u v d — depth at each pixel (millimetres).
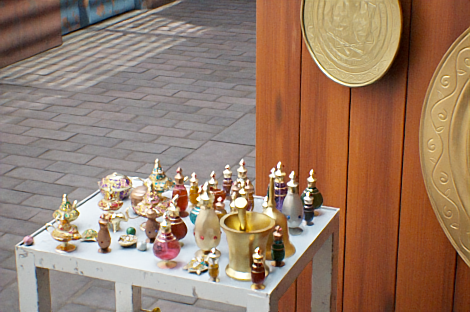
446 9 1368
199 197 1384
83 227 1413
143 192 1444
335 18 1492
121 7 6217
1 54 4936
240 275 1250
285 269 1283
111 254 1327
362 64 1468
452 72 1344
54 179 3476
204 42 5507
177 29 5823
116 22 6014
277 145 1693
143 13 6300
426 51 1409
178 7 6471
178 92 4536
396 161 1497
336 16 1490
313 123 1615
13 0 4974
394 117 1481
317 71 1582
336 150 1588
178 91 4556
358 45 1467
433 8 1384
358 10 1454
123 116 4184
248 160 3658
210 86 4636
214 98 4447
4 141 3875
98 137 3917
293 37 1607
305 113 1624
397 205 1514
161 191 1479
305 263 1339
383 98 1489
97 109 4290
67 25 5664
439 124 1377
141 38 5600
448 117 1365
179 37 5625
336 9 1487
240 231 1224
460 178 1373
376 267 1577
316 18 1521
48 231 1354
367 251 1584
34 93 4524
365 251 1588
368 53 1455
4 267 2819
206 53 5254
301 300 1733
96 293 2659
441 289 1484
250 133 3961
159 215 1390
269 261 1306
